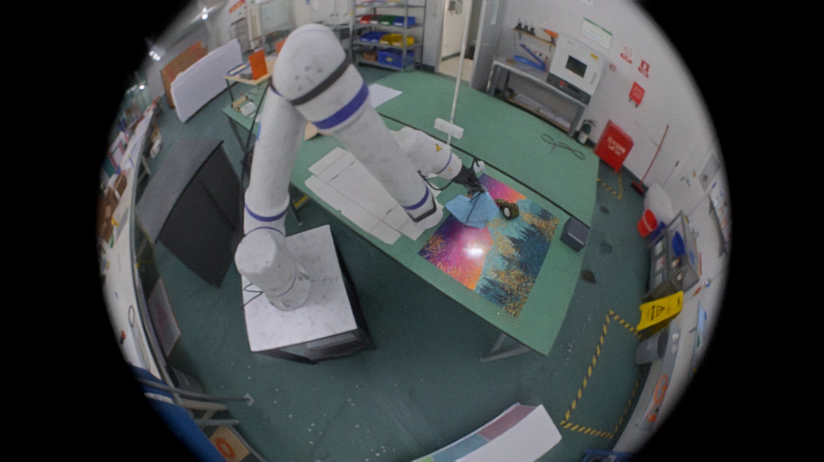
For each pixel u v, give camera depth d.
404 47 3.056
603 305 1.603
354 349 1.308
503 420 1.061
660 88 1.253
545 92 2.776
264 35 3.837
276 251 0.650
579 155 1.409
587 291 1.682
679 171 1.687
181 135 2.925
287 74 0.294
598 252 1.892
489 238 1.009
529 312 0.839
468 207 1.086
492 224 1.048
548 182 1.222
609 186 2.426
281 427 1.036
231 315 1.444
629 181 2.565
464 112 1.539
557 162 1.330
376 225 1.019
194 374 1.056
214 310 1.435
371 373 1.356
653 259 1.695
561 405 1.175
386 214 1.054
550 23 1.893
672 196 1.878
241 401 1.074
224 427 0.761
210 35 6.893
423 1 2.621
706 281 0.655
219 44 6.992
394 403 1.252
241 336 1.370
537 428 0.850
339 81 0.345
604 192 2.351
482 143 1.356
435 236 1.004
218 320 1.397
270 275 0.638
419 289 1.686
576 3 1.329
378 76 3.501
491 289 0.889
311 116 0.386
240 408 1.034
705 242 0.846
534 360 1.403
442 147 0.814
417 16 2.919
